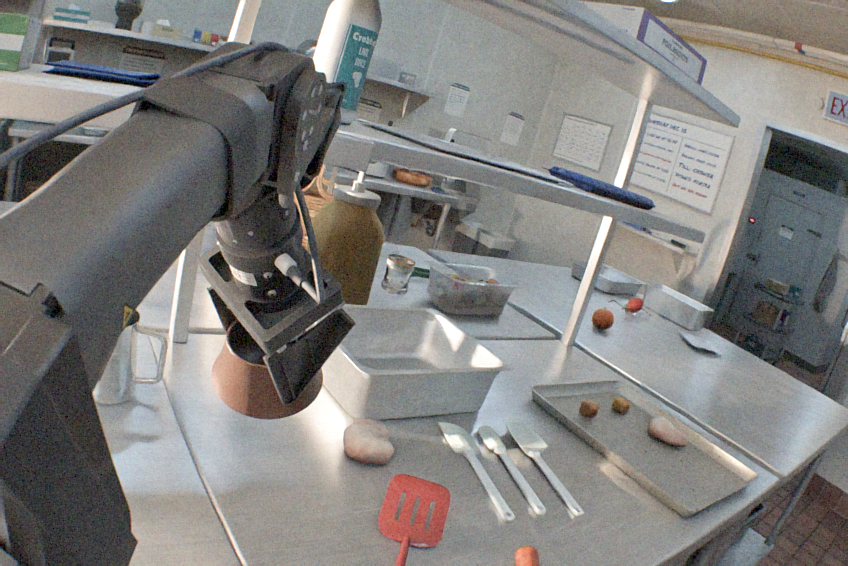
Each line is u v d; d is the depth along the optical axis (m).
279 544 0.601
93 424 0.145
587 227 4.814
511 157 5.239
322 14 3.759
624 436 1.144
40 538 0.118
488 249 4.757
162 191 0.195
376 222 1.354
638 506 0.892
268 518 0.637
